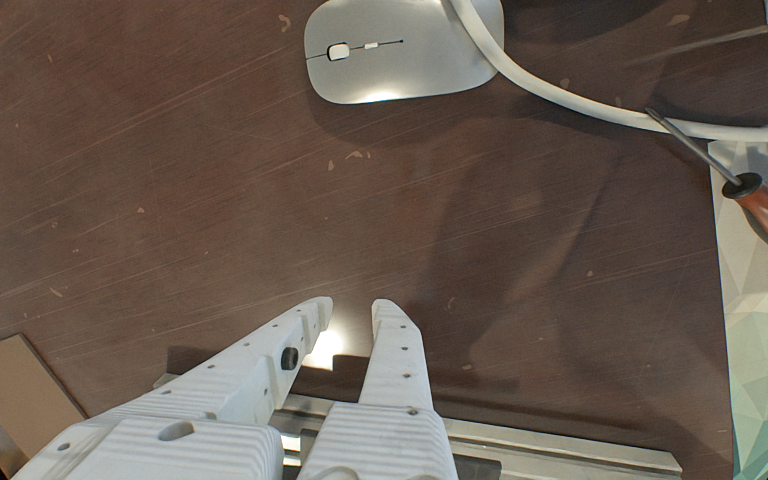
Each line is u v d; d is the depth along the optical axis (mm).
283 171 228
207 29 204
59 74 225
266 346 83
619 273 223
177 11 203
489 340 251
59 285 284
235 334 278
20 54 223
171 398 65
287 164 226
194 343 286
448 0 167
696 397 246
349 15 174
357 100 191
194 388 68
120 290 278
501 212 219
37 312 297
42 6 211
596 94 191
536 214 217
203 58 210
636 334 235
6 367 322
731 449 257
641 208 208
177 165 236
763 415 243
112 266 271
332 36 180
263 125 219
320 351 273
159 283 271
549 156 205
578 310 235
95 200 253
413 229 230
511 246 226
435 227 228
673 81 184
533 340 246
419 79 178
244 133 223
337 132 215
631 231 213
